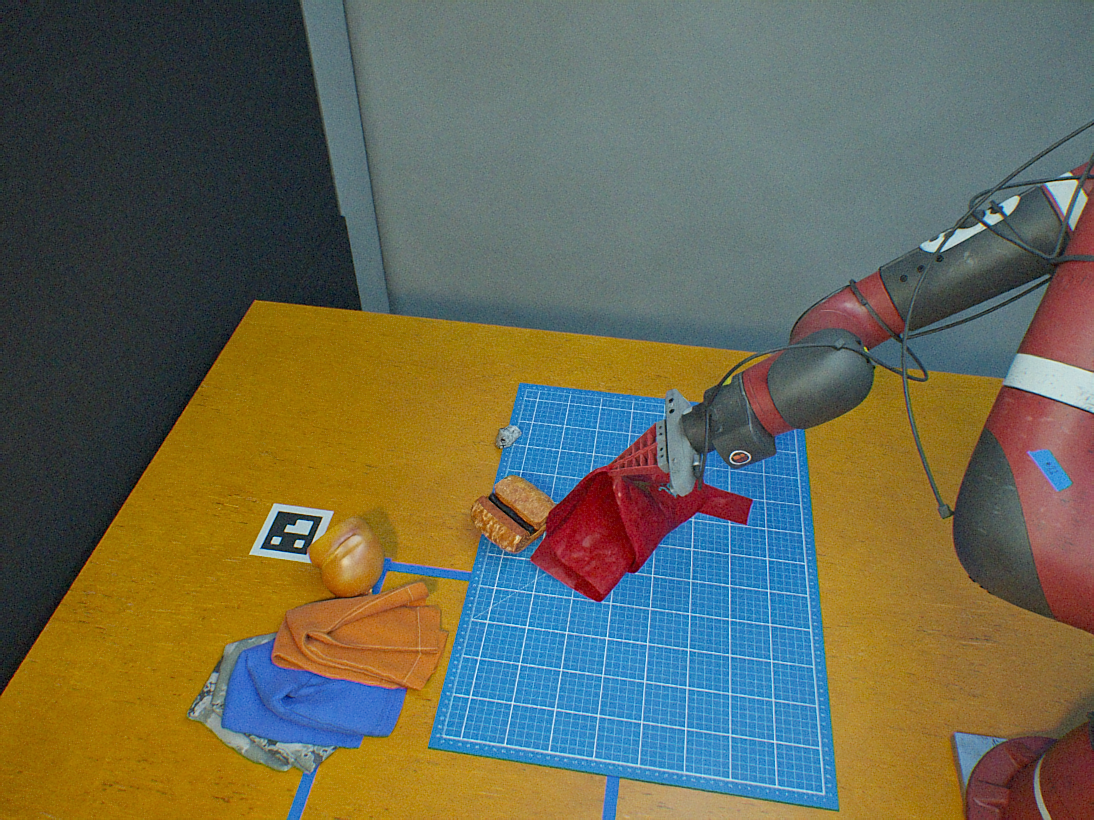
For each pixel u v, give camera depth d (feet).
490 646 3.396
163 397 4.527
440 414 4.332
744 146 6.837
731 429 3.042
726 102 6.606
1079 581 2.287
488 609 3.516
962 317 7.682
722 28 6.224
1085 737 2.546
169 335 4.519
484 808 2.965
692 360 4.652
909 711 3.238
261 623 3.468
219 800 2.972
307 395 4.417
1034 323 2.477
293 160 5.831
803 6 6.042
